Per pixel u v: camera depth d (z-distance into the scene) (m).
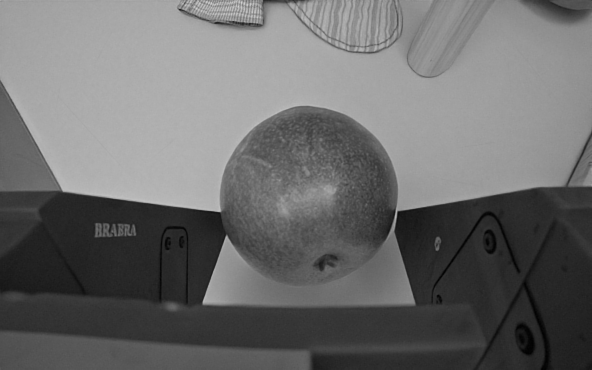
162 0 0.211
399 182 0.177
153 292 0.074
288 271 0.109
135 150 0.180
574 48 0.206
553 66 0.202
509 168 0.181
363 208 0.105
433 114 0.189
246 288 0.161
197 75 0.194
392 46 0.202
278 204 0.102
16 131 1.213
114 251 0.059
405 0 0.213
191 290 0.097
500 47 0.204
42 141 0.182
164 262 0.080
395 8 0.207
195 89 0.191
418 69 0.191
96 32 0.203
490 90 0.195
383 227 0.112
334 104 0.190
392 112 0.189
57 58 0.198
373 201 0.107
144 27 0.204
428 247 0.092
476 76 0.197
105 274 0.056
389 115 0.188
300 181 0.102
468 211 0.066
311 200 0.101
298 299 0.160
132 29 0.204
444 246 0.079
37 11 0.208
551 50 0.205
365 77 0.195
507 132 0.187
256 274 0.163
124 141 0.182
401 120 0.188
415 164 0.180
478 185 0.178
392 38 0.201
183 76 0.194
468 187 0.177
